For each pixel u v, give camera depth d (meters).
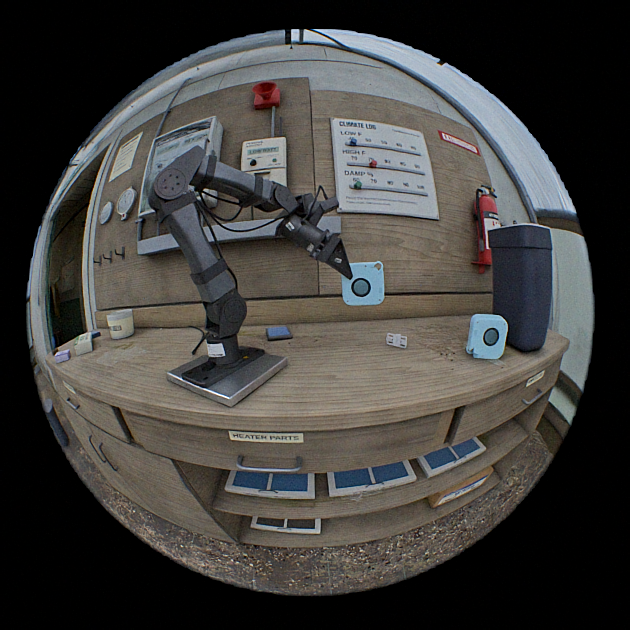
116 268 0.817
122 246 0.798
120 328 0.676
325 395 0.372
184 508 0.426
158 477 0.391
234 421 0.322
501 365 0.382
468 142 0.728
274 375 0.452
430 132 0.730
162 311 0.845
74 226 2.037
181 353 0.568
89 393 0.316
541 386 0.381
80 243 2.135
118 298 0.846
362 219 0.822
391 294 0.901
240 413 0.322
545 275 0.330
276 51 0.559
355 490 0.551
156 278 0.838
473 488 0.600
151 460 0.375
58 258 2.096
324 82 0.681
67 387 0.341
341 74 0.661
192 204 0.329
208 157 0.329
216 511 0.479
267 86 0.581
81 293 2.308
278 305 0.855
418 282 0.874
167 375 0.405
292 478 0.623
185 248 0.358
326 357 0.537
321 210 0.514
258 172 0.715
